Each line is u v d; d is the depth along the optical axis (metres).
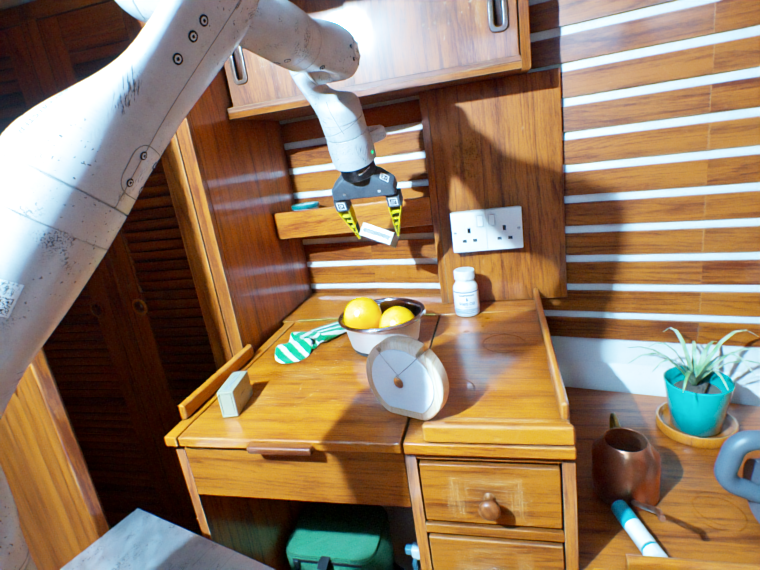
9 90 0.892
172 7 0.325
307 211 1.083
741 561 0.602
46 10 0.821
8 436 0.785
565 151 0.928
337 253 1.236
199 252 0.901
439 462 0.615
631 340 0.992
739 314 0.886
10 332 0.304
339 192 0.821
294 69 0.582
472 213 0.970
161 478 1.118
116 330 1.009
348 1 0.839
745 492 0.618
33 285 0.307
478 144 0.953
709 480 0.736
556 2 0.857
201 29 0.345
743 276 0.864
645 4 0.803
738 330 0.833
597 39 0.848
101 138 0.316
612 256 0.956
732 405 0.904
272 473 0.682
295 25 0.516
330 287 1.286
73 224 0.314
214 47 0.363
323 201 1.203
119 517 1.199
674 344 0.957
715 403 0.787
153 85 0.331
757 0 0.741
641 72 0.835
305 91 0.677
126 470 1.142
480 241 0.984
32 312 0.311
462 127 0.950
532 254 0.995
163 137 0.358
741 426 0.844
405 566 1.213
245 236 0.986
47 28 0.831
